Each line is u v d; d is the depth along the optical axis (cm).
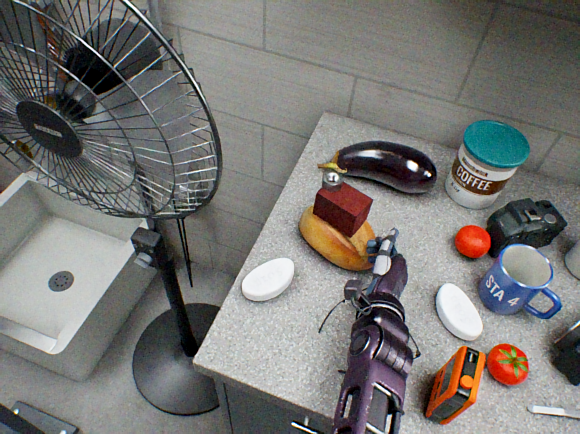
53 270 172.7
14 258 174.7
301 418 84.3
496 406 67.0
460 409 58.7
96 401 150.4
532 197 92.0
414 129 99.4
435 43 83.8
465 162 83.0
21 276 170.4
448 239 84.4
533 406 66.8
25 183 170.9
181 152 64.6
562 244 85.4
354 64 92.8
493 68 83.5
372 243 72.6
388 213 87.2
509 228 77.8
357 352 55.3
